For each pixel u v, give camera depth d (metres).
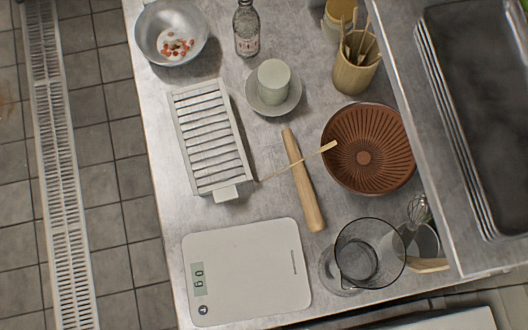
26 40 2.076
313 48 1.114
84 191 1.908
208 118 1.018
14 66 2.046
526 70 0.529
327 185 1.033
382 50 0.597
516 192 0.498
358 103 0.994
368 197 1.026
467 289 1.144
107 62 2.049
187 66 1.104
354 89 1.056
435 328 0.940
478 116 0.519
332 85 1.091
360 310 1.791
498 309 1.017
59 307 1.798
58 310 1.795
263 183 1.035
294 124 1.068
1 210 1.891
